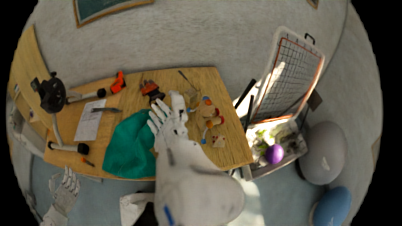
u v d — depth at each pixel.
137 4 0.380
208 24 0.552
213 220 0.079
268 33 0.598
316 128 0.796
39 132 0.431
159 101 0.300
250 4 0.449
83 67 0.546
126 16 0.423
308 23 0.459
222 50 0.697
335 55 0.608
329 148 0.542
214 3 0.455
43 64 0.294
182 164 0.118
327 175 0.494
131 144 0.417
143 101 0.552
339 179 0.505
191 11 0.483
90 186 0.782
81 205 0.602
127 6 0.370
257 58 0.764
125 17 0.425
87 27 0.367
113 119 0.481
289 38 0.610
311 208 0.640
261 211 0.791
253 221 0.736
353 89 0.403
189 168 0.111
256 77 0.917
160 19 0.490
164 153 0.148
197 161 0.138
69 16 0.237
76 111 0.483
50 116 0.446
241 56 0.744
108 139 0.420
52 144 0.294
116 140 0.416
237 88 0.994
